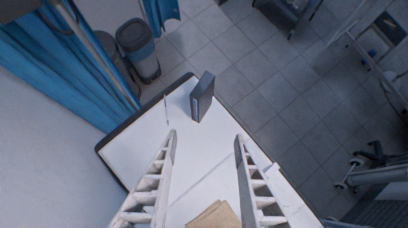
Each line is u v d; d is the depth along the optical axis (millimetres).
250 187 91
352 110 1346
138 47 932
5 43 320
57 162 301
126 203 78
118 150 487
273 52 1331
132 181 486
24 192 194
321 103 1333
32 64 380
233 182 500
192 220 479
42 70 430
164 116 498
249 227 87
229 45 1314
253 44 1325
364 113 1351
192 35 1302
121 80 740
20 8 176
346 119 1339
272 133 1300
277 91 1317
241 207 105
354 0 1396
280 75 1325
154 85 1270
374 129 1350
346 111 1343
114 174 492
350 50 1370
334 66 1356
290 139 1306
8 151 214
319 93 1336
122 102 760
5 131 235
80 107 567
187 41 1298
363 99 1356
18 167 211
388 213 995
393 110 1368
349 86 1354
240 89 1302
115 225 73
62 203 239
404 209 933
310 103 1328
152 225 73
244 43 1322
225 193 497
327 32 1367
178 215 488
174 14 1162
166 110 489
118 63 908
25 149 247
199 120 482
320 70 1346
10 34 338
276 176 507
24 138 263
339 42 1319
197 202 492
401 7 1421
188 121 500
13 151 222
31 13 318
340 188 1260
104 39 835
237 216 496
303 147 1309
